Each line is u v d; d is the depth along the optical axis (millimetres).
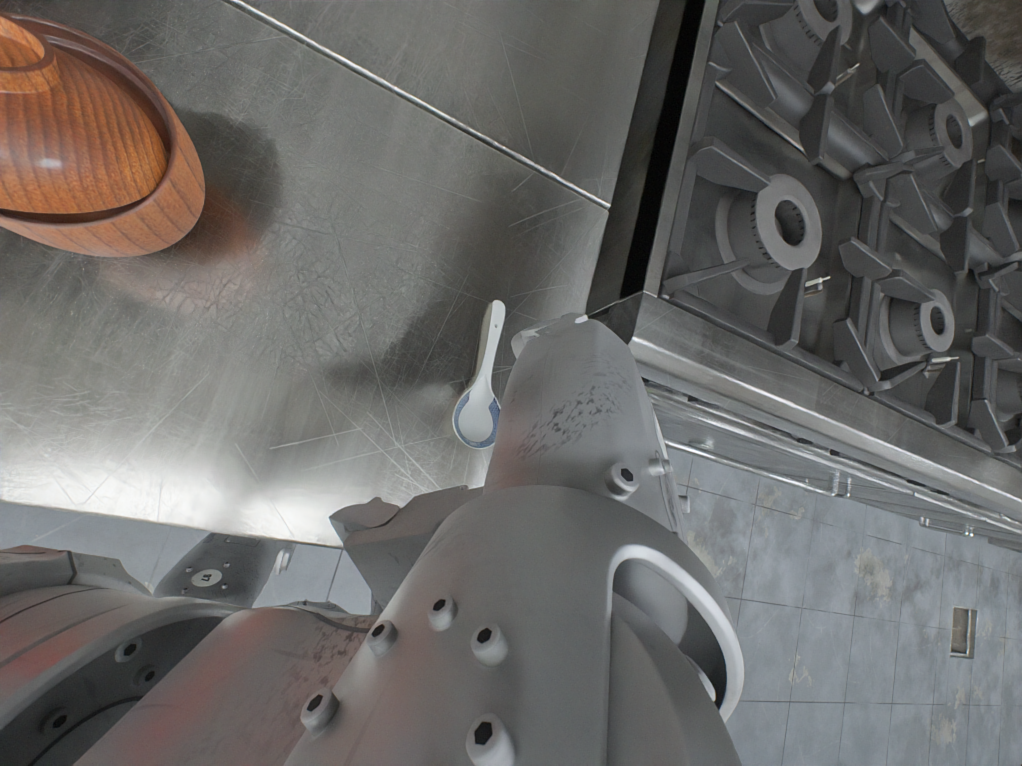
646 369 451
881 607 1940
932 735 2048
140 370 277
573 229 417
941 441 628
